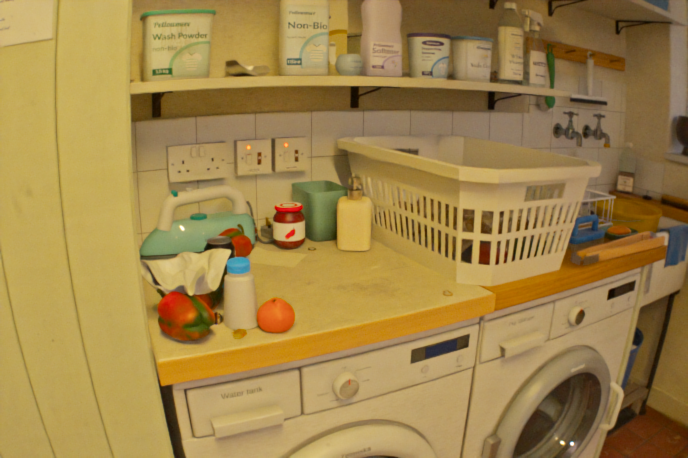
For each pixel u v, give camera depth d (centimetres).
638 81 194.6
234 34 125.6
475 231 100.6
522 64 142.1
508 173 92.8
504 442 115.5
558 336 120.4
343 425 96.8
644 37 186.5
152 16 96.1
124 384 73.3
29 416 66.5
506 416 116.5
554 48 173.8
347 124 145.9
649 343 204.4
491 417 116.0
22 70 55.9
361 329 88.3
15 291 62.3
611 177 208.0
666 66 179.8
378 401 98.1
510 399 118.8
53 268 64.5
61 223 63.8
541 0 168.3
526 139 178.6
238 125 131.9
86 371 69.9
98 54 60.6
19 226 60.8
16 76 55.7
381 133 151.5
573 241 125.3
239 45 127.0
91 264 67.2
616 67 193.0
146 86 95.5
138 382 74.4
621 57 193.5
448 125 161.6
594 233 129.8
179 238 116.7
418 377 100.7
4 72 54.7
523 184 98.0
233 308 83.8
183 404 80.0
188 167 124.8
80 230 65.4
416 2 146.6
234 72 113.6
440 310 95.4
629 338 138.8
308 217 130.8
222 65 126.5
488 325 106.2
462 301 97.7
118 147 65.3
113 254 68.4
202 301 80.4
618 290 127.9
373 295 100.2
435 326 95.8
